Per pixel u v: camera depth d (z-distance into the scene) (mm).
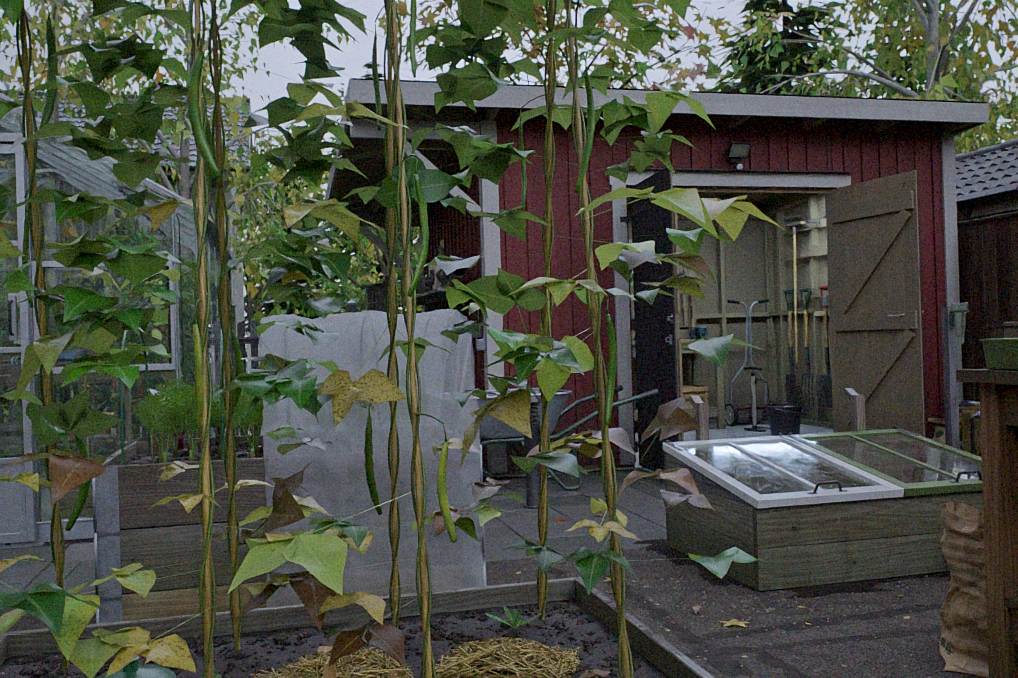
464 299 1838
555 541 4240
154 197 1701
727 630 2907
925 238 7121
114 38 1596
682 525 3922
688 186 6648
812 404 9091
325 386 1686
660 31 1604
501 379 1485
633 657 1689
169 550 2833
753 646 2748
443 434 3643
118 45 1616
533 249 6347
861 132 6977
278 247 1705
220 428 3159
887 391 6425
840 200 6807
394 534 1827
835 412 6981
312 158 1599
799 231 9058
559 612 1973
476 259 1803
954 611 2565
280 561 1191
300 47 1440
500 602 2032
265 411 3076
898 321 6284
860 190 6614
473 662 1603
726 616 3051
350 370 9057
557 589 2064
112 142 1267
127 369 1243
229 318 1686
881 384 6476
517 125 2003
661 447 6011
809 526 3363
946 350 4264
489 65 1874
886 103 6707
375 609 1246
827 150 6923
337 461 2958
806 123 6833
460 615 1958
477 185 6432
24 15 1535
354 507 2970
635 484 5805
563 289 1349
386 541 2993
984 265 7030
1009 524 2251
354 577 2967
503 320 6307
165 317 1805
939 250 7131
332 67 1426
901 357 6297
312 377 1341
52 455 1236
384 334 7768
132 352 1467
